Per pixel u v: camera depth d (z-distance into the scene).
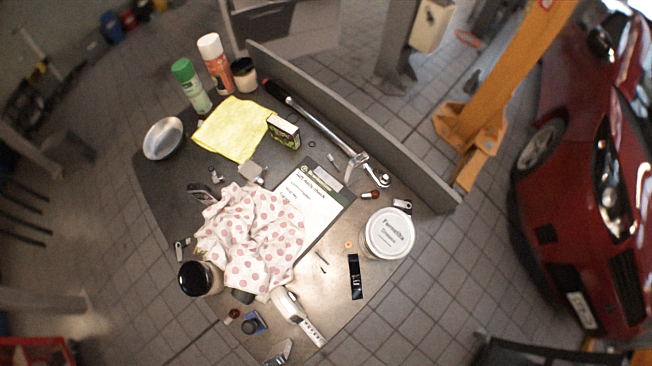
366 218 0.506
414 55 2.023
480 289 1.157
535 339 0.935
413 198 0.525
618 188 0.396
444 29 1.203
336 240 0.486
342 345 1.063
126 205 1.356
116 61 2.197
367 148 0.560
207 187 0.410
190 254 0.464
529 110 1.839
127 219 1.313
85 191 1.389
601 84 0.497
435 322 1.097
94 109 1.807
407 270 1.233
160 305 1.098
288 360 0.380
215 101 0.643
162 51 2.136
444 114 1.685
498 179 1.474
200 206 0.511
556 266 0.774
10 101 0.972
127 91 1.871
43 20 1.006
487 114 1.251
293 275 0.445
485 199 1.408
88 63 2.359
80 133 1.668
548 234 0.804
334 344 1.066
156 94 1.808
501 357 0.797
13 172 1.465
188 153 0.569
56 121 1.814
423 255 1.265
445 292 1.168
